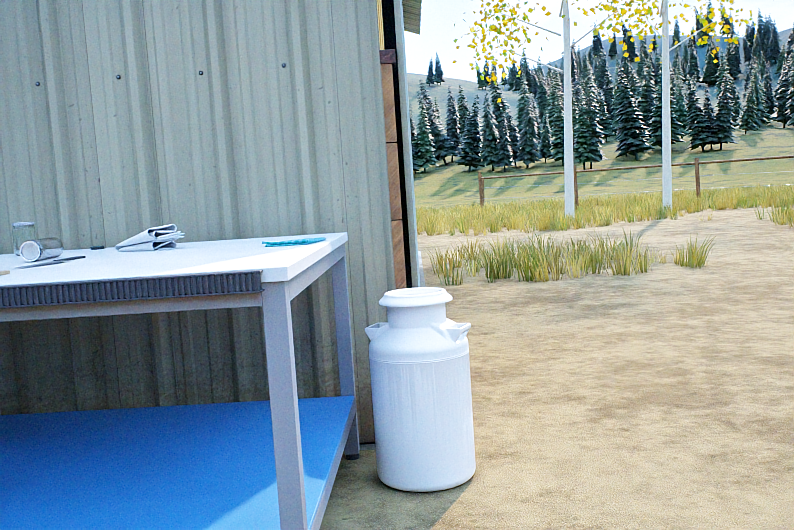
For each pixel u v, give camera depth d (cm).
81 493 212.1
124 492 210.7
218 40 299.7
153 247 259.3
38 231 309.2
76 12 301.8
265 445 242.9
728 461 271.2
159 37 302.0
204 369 313.1
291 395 170.6
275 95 302.9
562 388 380.2
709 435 299.0
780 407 327.7
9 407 313.4
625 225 1575.4
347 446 297.5
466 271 925.6
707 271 780.6
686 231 1314.2
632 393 363.4
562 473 270.4
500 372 420.6
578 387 380.1
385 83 298.4
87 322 312.2
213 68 299.9
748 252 929.0
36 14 302.6
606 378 393.5
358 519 243.5
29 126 305.8
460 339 266.3
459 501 252.2
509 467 279.4
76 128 306.1
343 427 256.5
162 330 309.8
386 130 299.9
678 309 576.6
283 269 167.3
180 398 314.3
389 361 258.9
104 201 308.3
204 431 262.1
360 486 270.7
